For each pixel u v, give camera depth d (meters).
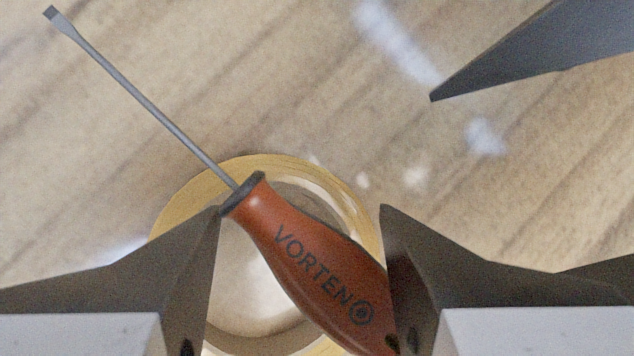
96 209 0.198
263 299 0.217
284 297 0.220
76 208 0.196
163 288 0.087
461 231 0.239
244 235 0.213
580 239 0.257
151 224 0.204
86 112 0.195
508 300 0.085
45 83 0.190
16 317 0.077
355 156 0.223
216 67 0.206
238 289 0.214
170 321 0.085
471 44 0.234
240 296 0.215
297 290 0.126
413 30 0.226
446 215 0.237
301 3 0.213
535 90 0.244
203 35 0.204
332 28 0.217
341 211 0.198
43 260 0.194
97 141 0.196
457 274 0.093
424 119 0.231
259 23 0.209
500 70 0.107
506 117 0.241
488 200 0.242
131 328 0.075
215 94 0.206
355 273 0.125
